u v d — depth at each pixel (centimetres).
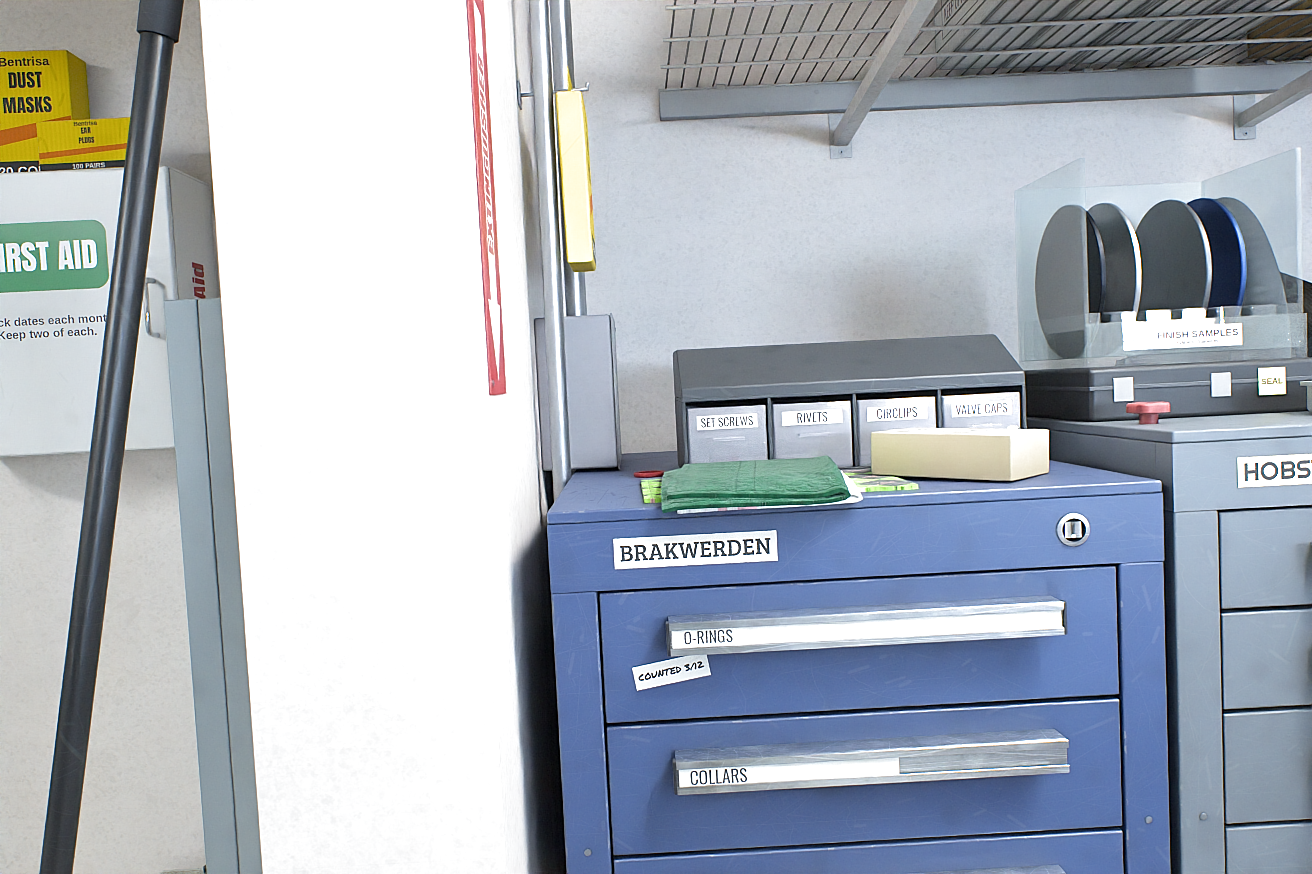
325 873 82.1
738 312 164.2
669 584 91.5
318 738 81.5
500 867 82.4
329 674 81.2
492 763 81.9
